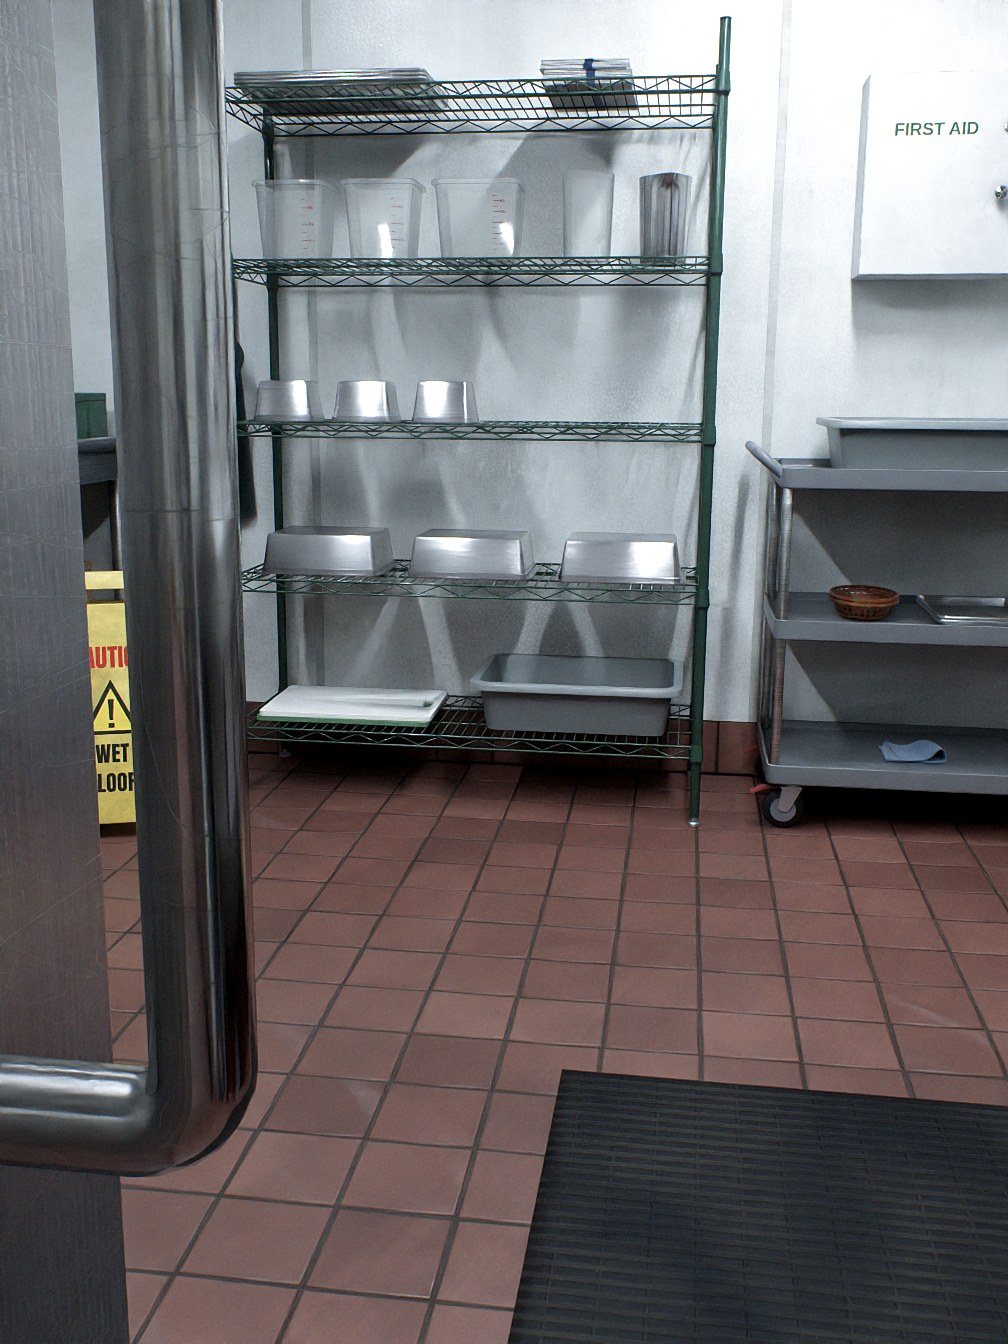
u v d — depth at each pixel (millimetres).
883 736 3477
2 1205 252
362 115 3324
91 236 3582
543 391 3495
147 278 193
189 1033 218
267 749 3815
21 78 244
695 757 3162
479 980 2364
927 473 2938
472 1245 1636
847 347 3364
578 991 2324
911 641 3018
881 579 3470
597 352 3455
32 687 256
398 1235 1655
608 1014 2245
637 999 2296
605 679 3554
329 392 3577
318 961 2438
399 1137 1869
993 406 3343
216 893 215
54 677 265
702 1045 2141
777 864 2951
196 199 193
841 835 3145
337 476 3621
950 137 3090
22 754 253
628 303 3418
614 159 3351
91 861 285
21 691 252
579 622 3609
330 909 2679
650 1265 1585
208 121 193
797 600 3478
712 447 3015
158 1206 1709
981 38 3176
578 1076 2019
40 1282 269
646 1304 1518
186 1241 1639
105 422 3602
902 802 3405
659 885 2822
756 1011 2254
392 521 3625
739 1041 2150
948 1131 1876
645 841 3096
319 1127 1892
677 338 3419
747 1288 1546
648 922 2626
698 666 3120
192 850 212
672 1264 1587
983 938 2562
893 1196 1724
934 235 3138
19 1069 233
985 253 3130
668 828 3194
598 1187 1739
